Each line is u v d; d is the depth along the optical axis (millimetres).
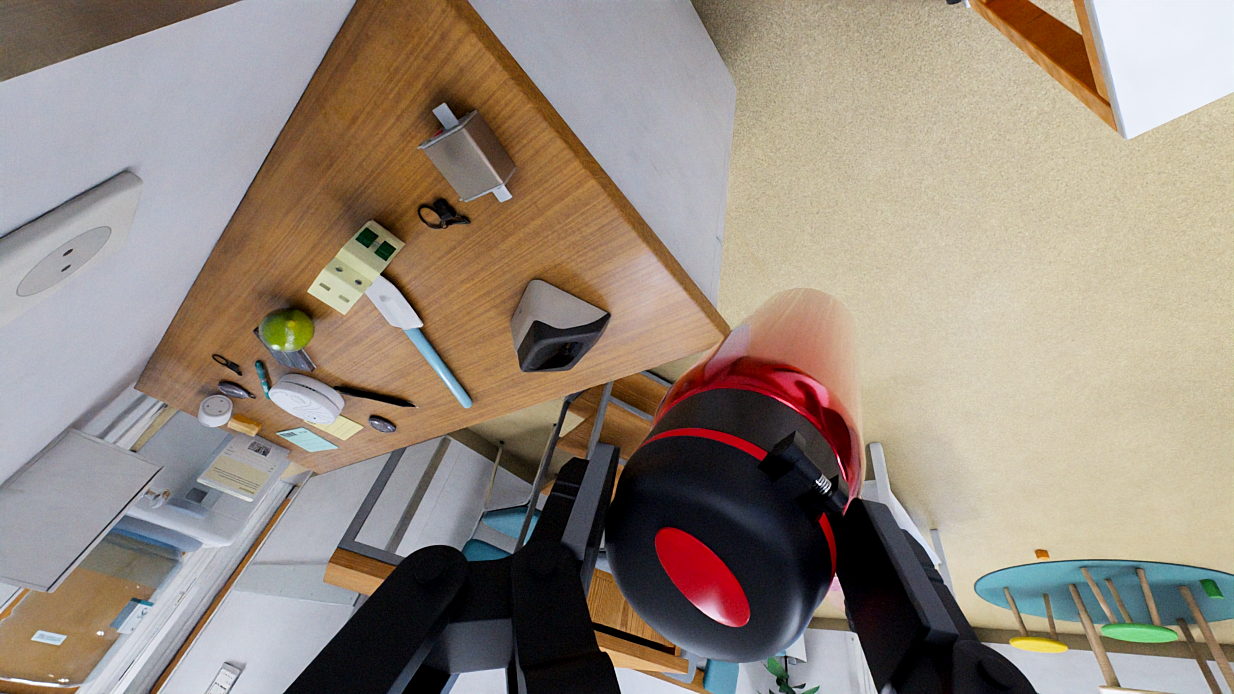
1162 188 992
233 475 965
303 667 1955
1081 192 1031
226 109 273
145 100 201
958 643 79
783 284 1397
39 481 659
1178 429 1531
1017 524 2232
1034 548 2388
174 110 227
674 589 104
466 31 298
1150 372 1374
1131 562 2284
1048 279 1209
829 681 3979
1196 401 1424
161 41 179
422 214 425
